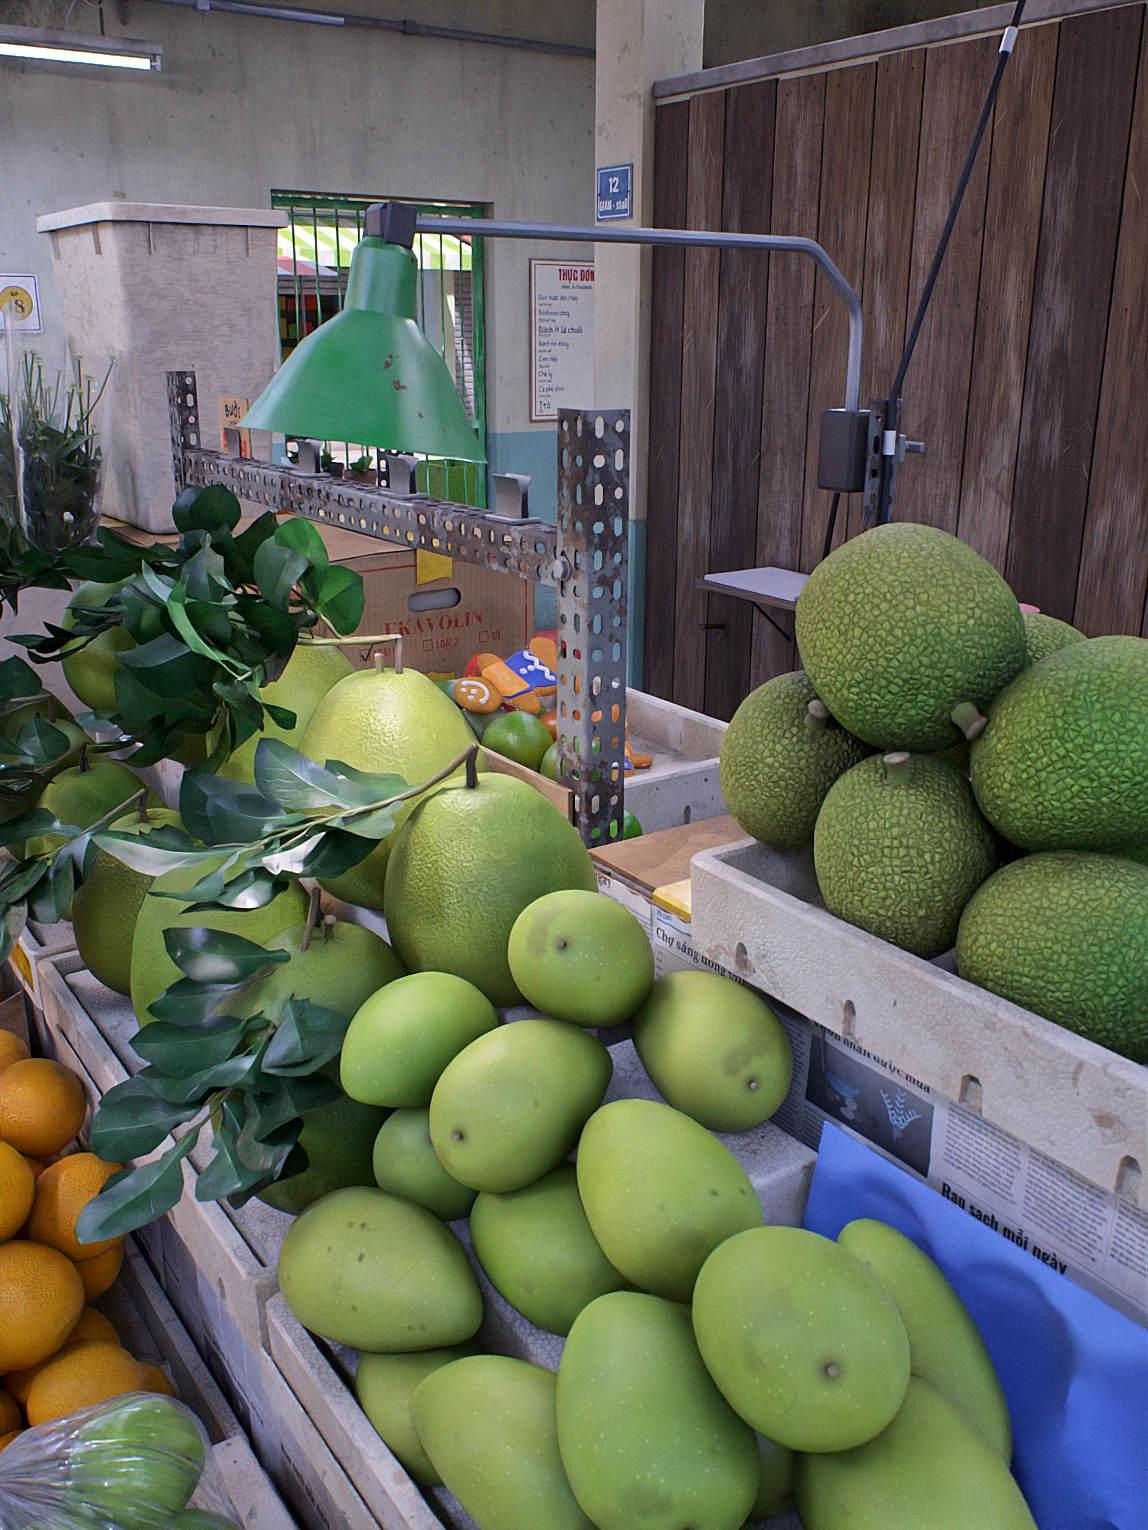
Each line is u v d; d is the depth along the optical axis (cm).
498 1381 67.4
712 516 341.9
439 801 93.0
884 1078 79.9
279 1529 92.0
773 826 83.7
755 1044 79.5
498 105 610.5
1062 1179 69.8
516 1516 62.4
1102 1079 62.6
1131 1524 63.2
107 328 211.3
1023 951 67.9
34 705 162.9
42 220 222.5
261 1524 92.4
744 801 83.7
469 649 165.1
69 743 143.9
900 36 268.5
